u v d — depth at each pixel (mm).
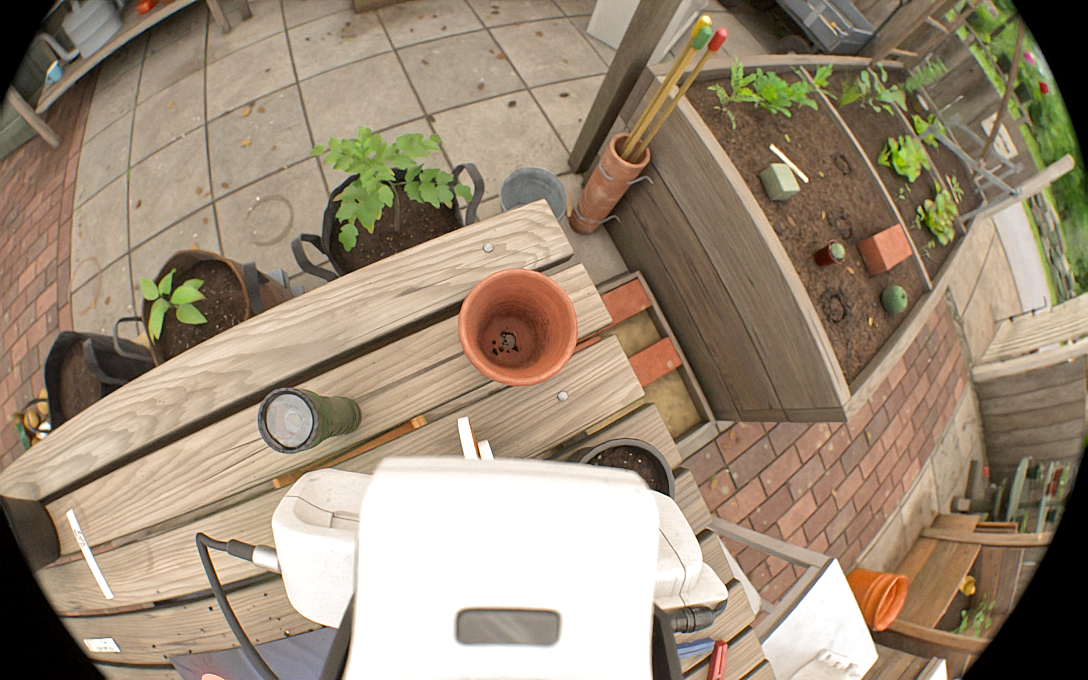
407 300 300
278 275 943
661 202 947
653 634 95
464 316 234
